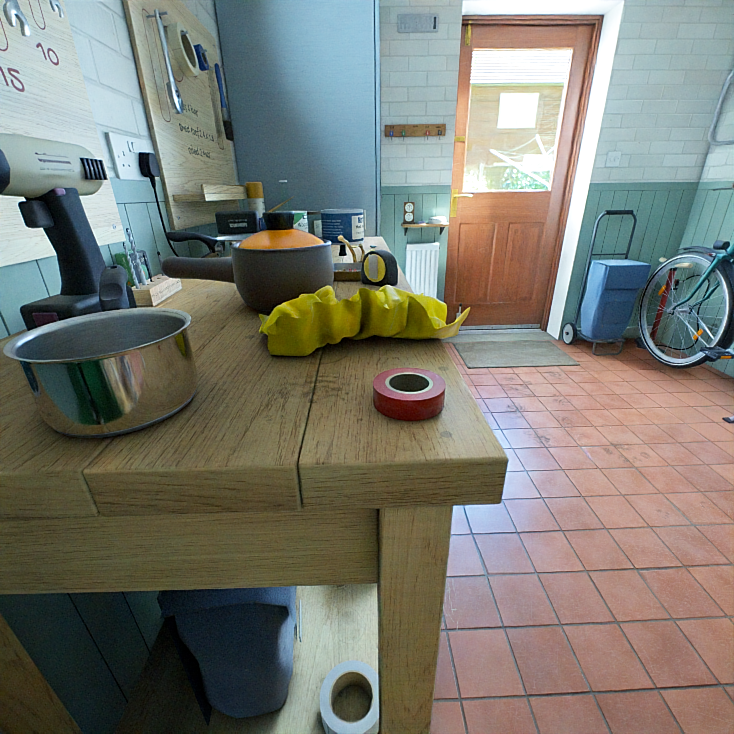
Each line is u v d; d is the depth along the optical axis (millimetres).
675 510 1378
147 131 902
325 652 791
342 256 1132
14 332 539
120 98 799
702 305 2532
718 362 2428
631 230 2644
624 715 840
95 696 674
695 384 2259
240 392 360
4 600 510
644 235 2662
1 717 422
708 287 2474
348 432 296
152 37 906
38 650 560
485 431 294
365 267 756
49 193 424
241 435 295
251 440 289
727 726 815
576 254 2705
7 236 518
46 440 293
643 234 2657
